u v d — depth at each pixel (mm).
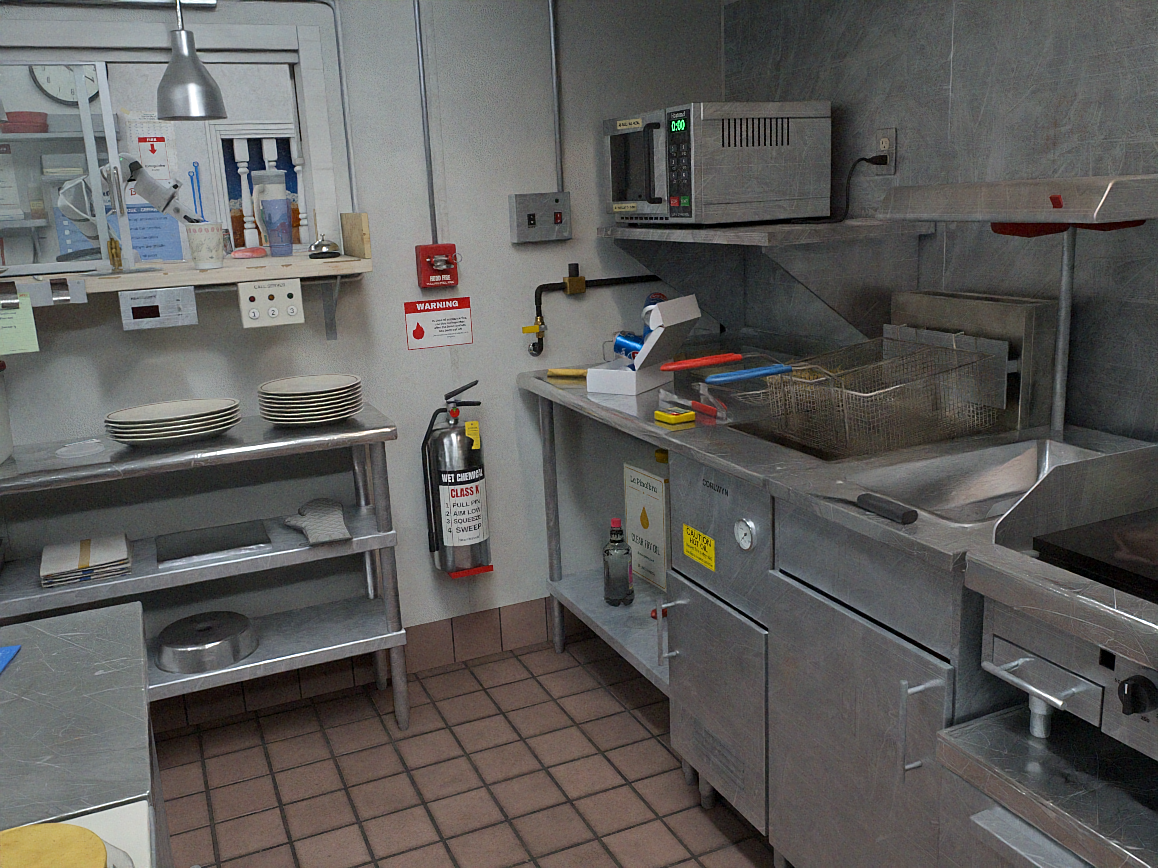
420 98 2800
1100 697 1261
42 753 1029
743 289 3211
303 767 2627
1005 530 1408
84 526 2657
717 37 3137
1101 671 1256
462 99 2848
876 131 2554
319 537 2544
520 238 2945
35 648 1281
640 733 2712
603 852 2232
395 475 2982
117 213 2566
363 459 2851
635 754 2612
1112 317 2016
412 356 2933
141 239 4871
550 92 2950
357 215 2567
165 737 2808
